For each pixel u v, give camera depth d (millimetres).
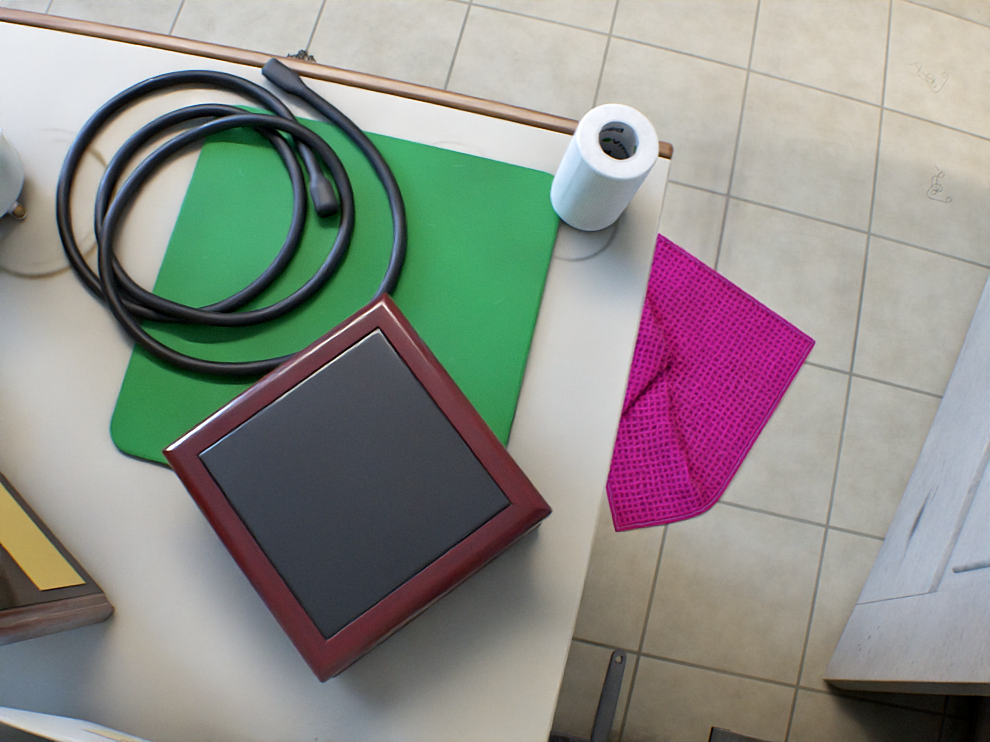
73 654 550
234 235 611
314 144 612
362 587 500
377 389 524
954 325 1570
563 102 1644
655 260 1578
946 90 1678
